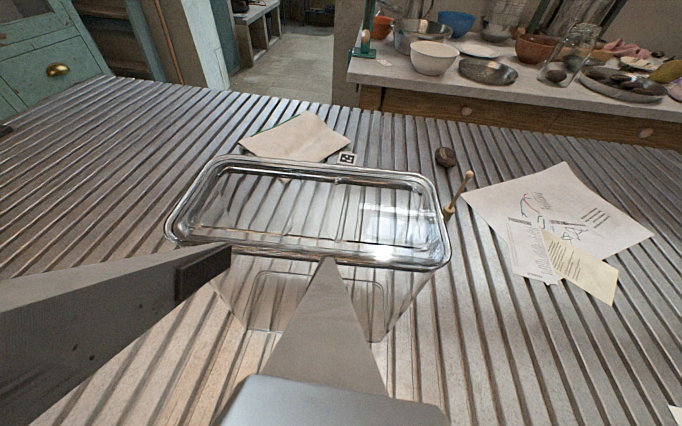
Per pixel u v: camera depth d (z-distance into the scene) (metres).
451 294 0.383
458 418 0.275
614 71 0.948
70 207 0.429
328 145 0.580
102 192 0.455
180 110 0.662
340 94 1.653
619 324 0.357
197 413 0.263
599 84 0.837
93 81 0.740
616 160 0.651
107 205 0.437
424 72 0.841
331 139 0.593
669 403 0.303
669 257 0.444
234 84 2.632
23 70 0.959
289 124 0.610
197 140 0.591
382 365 0.303
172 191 0.469
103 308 0.057
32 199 0.434
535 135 0.704
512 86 0.840
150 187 0.476
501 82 0.827
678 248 0.459
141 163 0.520
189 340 0.308
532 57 0.969
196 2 1.502
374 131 0.658
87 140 0.553
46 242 0.382
